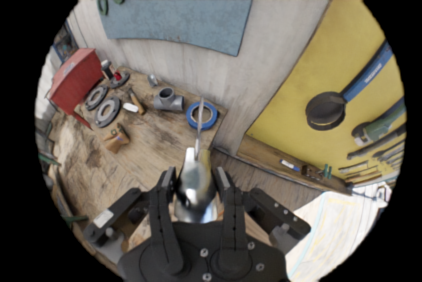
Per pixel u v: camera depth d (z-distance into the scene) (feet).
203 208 0.267
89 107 1.180
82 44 1.878
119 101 1.339
